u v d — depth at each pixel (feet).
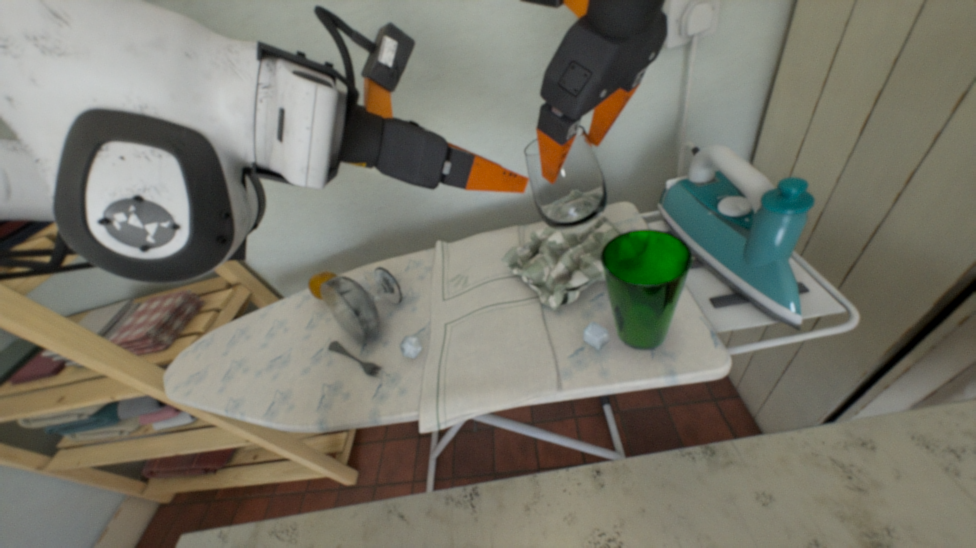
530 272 1.743
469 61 2.195
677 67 2.226
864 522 0.891
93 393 2.637
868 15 1.578
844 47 1.720
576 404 4.131
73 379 2.882
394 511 1.252
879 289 1.826
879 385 1.968
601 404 4.044
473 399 1.483
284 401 1.817
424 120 2.456
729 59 2.195
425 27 2.067
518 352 1.590
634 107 2.400
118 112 0.616
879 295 1.834
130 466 4.698
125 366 2.302
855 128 1.758
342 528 1.263
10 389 3.080
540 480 1.182
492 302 1.869
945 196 1.441
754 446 1.072
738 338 3.428
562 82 0.808
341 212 3.013
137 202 0.639
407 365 1.741
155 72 0.621
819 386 2.441
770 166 2.431
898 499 0.902
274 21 2.042
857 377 2.097
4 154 0.796
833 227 2.024
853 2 1.630
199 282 3.497
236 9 2.000
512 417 4.254
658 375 1.330
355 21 2.044
